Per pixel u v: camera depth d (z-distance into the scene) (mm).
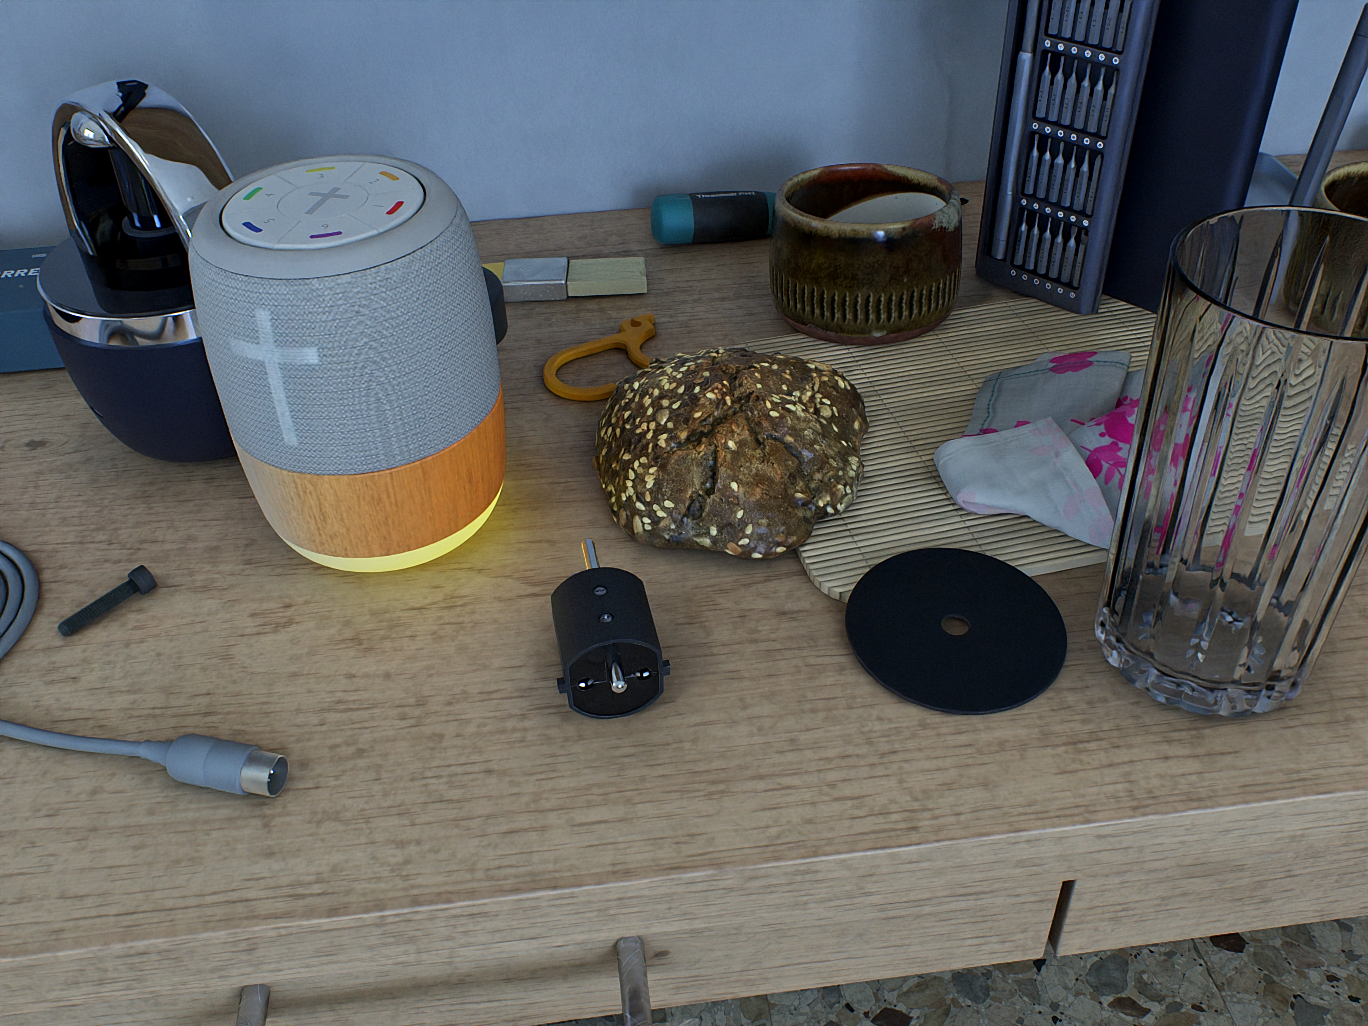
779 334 603
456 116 672
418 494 443
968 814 382
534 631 449
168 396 491
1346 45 710
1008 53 562
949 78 693
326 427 417
